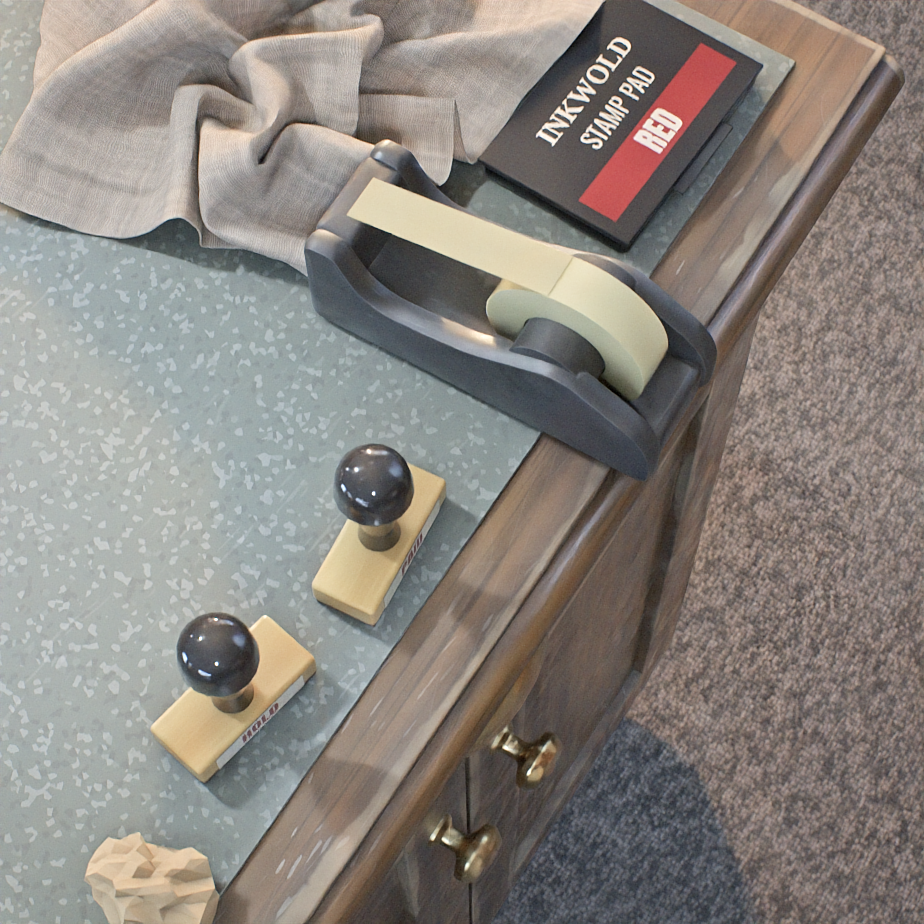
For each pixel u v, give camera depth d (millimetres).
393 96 815
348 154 792
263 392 792
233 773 731
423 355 779
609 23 845
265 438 784
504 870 1419
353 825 725
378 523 704
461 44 830
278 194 809
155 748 735
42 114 825
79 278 815
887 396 1802
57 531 770
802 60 854
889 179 1893
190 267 816
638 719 1686
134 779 731
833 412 1796
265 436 785
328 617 755
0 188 822
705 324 804
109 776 731
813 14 864
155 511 773
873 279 1850
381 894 1047
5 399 793
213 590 760
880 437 1785
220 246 818
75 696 744
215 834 722
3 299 812
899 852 1635
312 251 755
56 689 745
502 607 757
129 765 733
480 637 753
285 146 798
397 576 745
